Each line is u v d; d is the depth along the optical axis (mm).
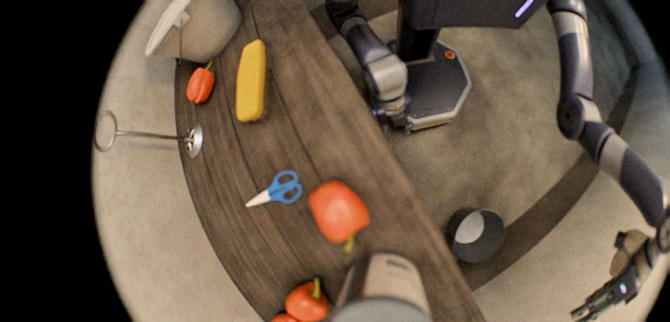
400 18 556
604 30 1046
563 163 1133
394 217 338
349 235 296
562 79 255
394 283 239
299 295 280
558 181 1130
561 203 909
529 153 1131
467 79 862
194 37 200
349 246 300
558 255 615
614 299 83
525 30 1094
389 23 1102
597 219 552
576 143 1127
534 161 1133
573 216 732
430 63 859
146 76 170
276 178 329
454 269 342
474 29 1100
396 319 207
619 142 146
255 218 339
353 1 311
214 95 329
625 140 660
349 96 331
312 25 325
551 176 1137
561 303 390
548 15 1078
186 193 329
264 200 334
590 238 515
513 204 1143
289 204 338
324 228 266
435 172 1136
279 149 334
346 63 1113
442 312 346
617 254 303
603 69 1089
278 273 343
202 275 264
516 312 518
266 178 336
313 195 277
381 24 1102
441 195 1141
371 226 339
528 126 1125
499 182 1138
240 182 336
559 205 910
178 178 313
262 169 335
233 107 331
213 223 340
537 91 1115
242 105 278
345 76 330
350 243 302
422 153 1132
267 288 345
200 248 304
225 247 342
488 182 1138
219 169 336
